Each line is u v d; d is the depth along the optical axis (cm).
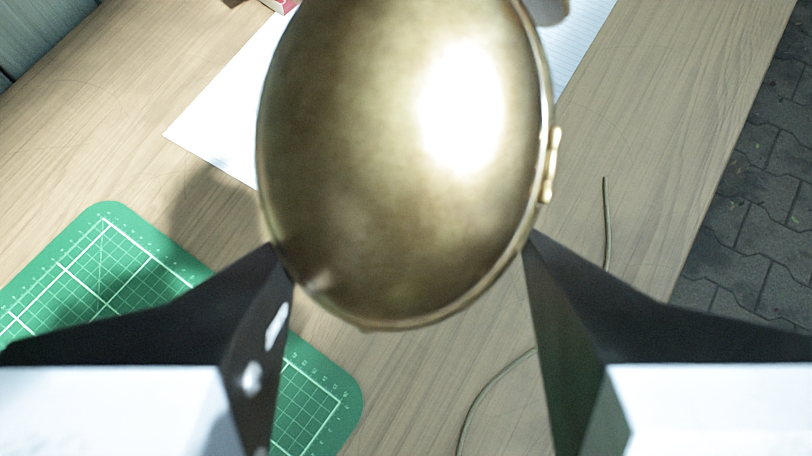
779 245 139.7
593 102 49.7
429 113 9.3
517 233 10.7
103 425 7.0
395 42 9.3
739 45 52.2
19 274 43.1
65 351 8.4
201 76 51.2
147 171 47.2
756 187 146.5
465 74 9.3
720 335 8.6
